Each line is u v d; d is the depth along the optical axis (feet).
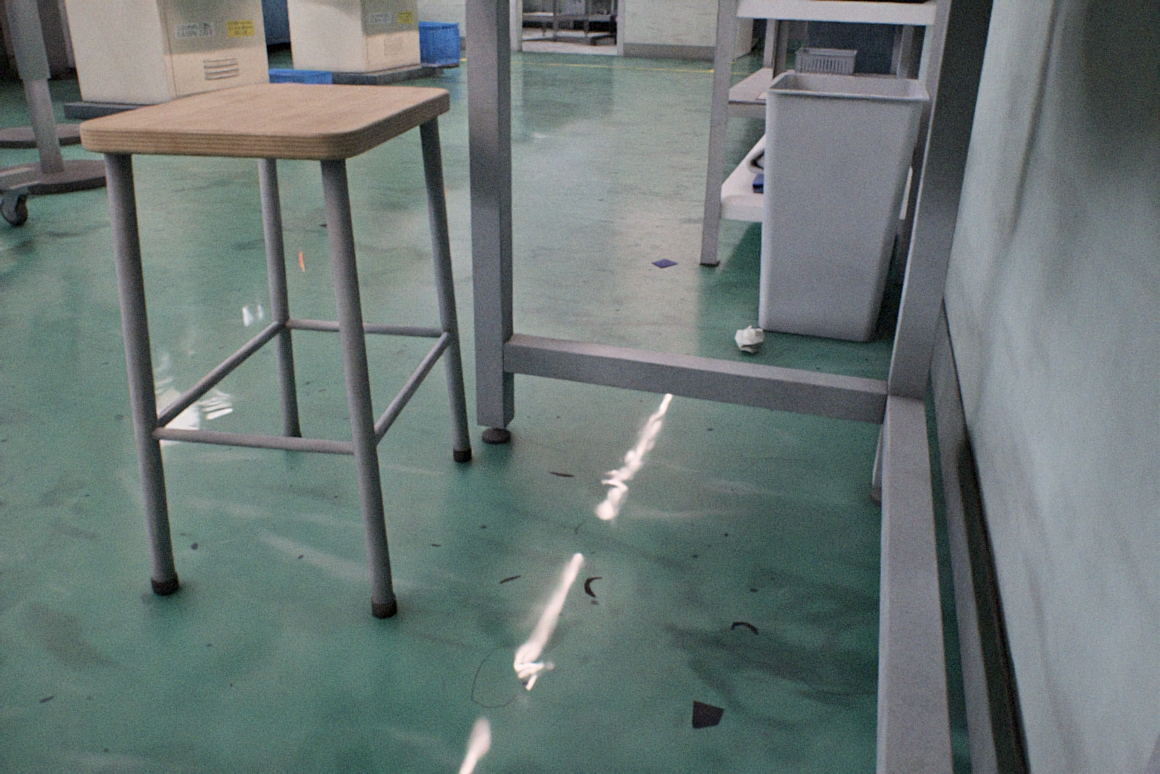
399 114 2.727
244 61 13.998
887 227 4.945
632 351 3.761
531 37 33.080
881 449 3.514
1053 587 1.936
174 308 5.576
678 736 2.486
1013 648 2.214
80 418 4.174
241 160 10.081
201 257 6.592
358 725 2.496
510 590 3.071
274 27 24.347
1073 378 2.015
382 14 17.696
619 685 2.664
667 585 3.114
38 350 4.916
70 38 17.888
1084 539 1.763
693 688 2.658
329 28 17.277
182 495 3.577
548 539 3.356
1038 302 2.492
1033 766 1.878
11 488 3.591
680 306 5.797
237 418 4.211
